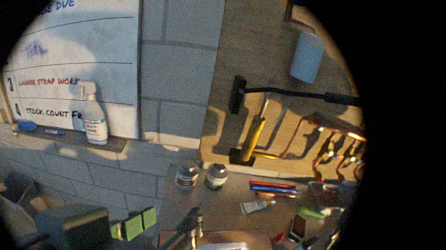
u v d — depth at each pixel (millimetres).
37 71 563
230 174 772
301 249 404
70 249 64
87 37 479
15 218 1184
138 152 782
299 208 602
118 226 174
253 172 770
